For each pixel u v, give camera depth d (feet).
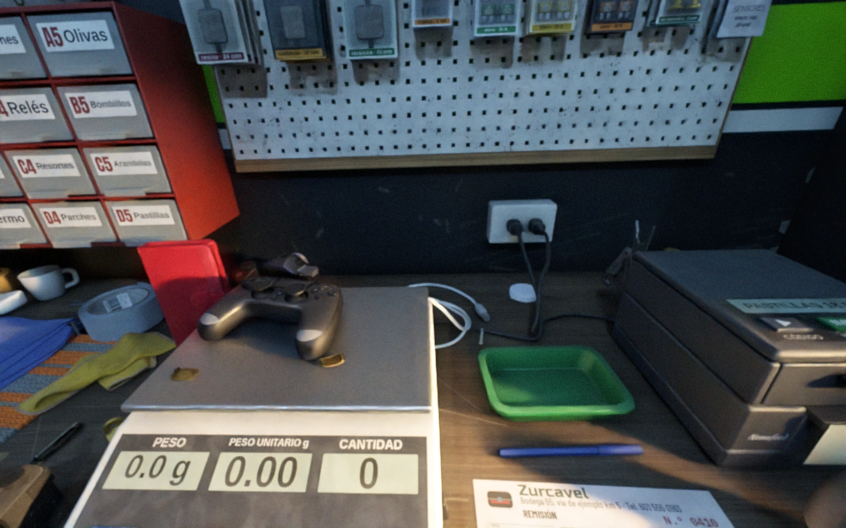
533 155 1.992
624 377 1.488
